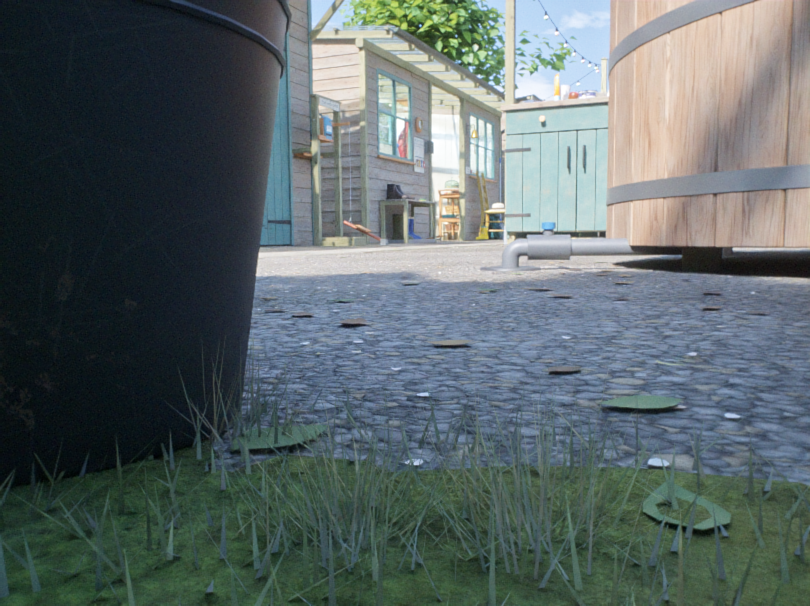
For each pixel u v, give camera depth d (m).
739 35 1.335
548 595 0.164
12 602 0.163
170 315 0.263
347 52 7.913
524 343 0.564
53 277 0.230
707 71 1.402
